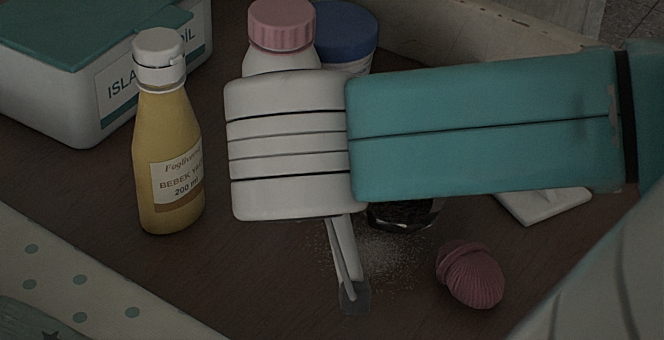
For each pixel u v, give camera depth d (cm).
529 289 64.2
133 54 60.0
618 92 35.7
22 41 70.6
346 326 61.5
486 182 37.3
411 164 38.0
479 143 37.2
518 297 63.6
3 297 57.2
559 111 36.4
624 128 35.7
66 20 72.9
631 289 13.7
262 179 39.4
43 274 60.9
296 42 65.7
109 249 66.2
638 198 71.4
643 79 34.7
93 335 57.2
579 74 36.1
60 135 73.8
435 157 37.7
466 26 78.9
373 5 83.5
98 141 74.3
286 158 39.0
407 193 38.3
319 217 40.3
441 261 63.0
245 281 64.2
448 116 37.5
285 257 66.0
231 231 67.8
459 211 69.9
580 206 70.6
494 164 37.1
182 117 62.5
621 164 35.8
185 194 65.8
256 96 39.4
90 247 66.2
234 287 63.8
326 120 39.3
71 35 71.3
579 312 14.7
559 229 68.7
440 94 37.6
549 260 66.3
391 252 66.6
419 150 37.9
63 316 58.3
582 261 16.4
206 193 70.8
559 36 74.4
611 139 35.6
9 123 76.6
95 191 70.6
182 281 64.1
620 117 35.6
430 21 80.8
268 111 39.2
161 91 60.2
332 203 39.3
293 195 39.0
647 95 34.8
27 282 60.3
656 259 13.4
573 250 67.1
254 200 39.6
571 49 74.1
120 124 76.0
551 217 69.6
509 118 36.9
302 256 66.1
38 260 61.8
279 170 39.1
